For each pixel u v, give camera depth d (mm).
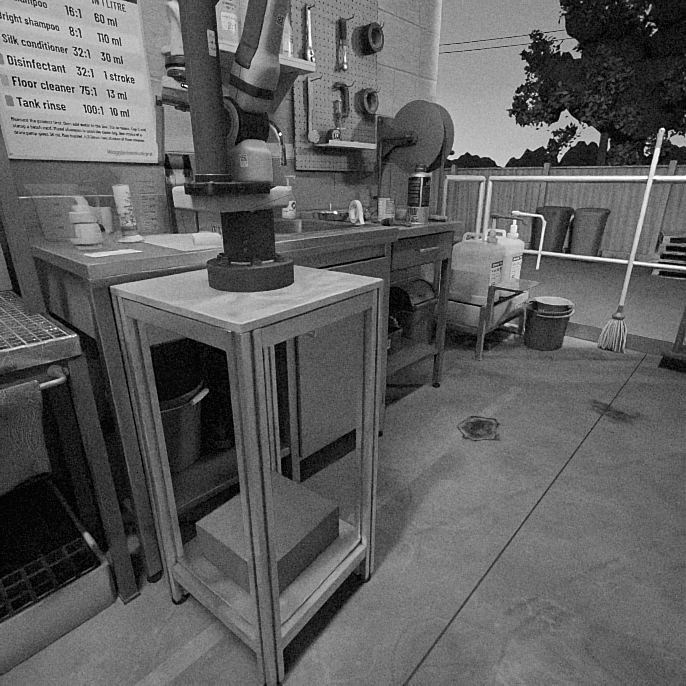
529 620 1098
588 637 1058
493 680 966
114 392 986
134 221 1155
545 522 1413
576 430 1935
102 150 1363
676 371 2541
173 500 1039
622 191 9084
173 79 795
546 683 961
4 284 1229
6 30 1137
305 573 1049
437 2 2368
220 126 681
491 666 994
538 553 1295
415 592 1171
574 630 1074
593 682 963
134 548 1306
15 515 1289
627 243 9260
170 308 737
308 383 1437
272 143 1819
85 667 987
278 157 1860
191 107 667
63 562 1115
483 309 2580
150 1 1369
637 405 2154
